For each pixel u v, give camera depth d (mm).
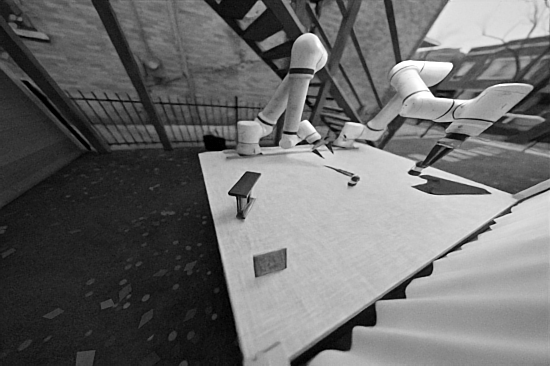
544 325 155
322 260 488
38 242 1045
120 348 669
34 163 1597
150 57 3022
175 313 786
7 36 1346
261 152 1206
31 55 1498
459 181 1120
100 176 1784
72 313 753
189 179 1891
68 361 627
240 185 511
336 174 1045
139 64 3042
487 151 4667
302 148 1482
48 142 1791
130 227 1213
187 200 1550
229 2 1454
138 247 1075
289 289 408
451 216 747
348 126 1417
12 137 1462
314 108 2033
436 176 1165
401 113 678
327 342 619
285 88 886
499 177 2863
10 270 888
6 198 1319
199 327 748
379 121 1250
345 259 498
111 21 1470
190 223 1299
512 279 250
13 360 618
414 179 1083
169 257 1033
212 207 657
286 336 329
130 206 1410
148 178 1833
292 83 760
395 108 1102
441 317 243
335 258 498
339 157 1349
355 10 1359
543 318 158
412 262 510
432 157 615
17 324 705
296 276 439
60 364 619
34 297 793
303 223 621
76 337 686
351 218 672
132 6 2550
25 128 1592
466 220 729
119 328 722
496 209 836
